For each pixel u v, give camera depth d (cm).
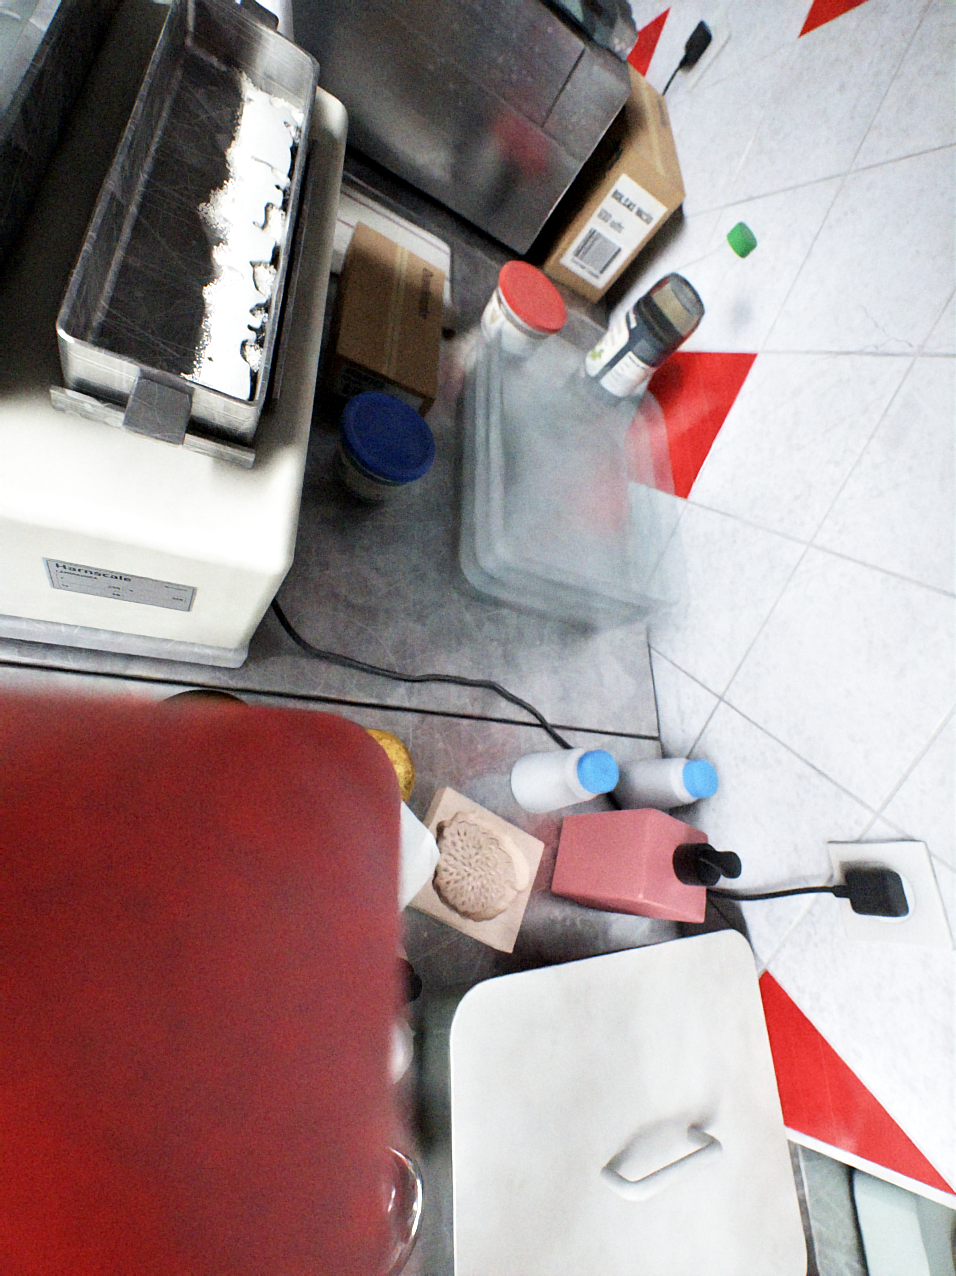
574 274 89.9
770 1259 43.3
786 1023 54.4
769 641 62.9
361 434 51.3
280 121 38.6
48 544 26.8
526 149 72.0
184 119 35.1
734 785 63.6
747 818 61.5
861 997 49.4
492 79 65.4
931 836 47.0
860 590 55.4
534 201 77.8
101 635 37.6
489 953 49.4
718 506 72.5
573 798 50.6
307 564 51.7
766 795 60.1
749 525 67.9
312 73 38.5
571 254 86.9
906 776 49.4
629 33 64.8
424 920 47.3
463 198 77.3
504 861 51.9
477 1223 33.2
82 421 26.6
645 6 109.2
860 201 62.7
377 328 57.6
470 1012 36.9
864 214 62.0
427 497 62.0
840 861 51.9
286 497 31.2
